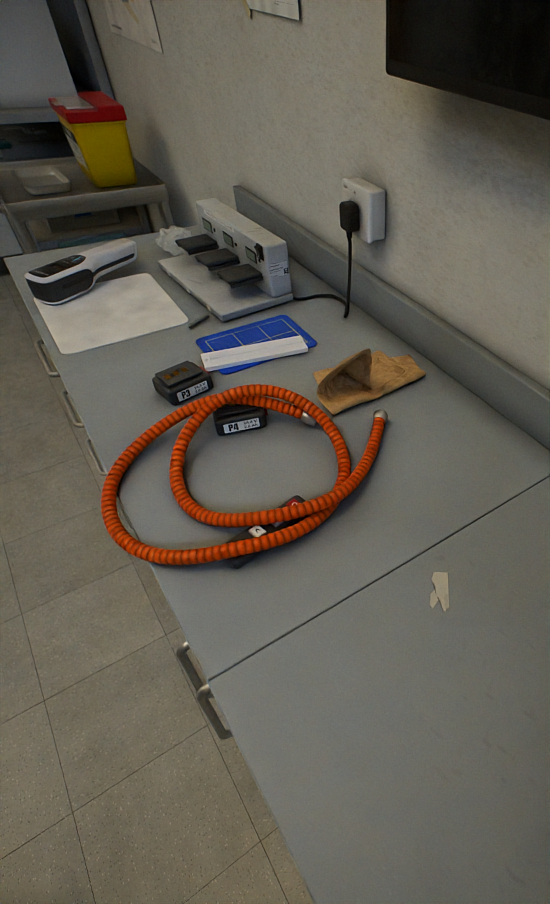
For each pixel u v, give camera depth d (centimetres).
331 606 57.3
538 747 48.0
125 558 166.3
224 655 52.3
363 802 43.9
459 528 66.4
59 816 116.4
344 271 105.3
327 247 108.3
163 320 98.0
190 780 123.0
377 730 48.1
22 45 178.0
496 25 51.5
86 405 78.9
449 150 73.1
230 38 109.1
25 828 114.6
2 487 184.2
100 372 85.2
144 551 58.6
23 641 144.5
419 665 53.0
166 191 167.9
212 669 51.2
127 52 163.0
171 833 115.4
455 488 71.4
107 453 71.8
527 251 69.3
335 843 41.7
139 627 149.8
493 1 50.8
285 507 62.2
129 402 80.1
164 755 126.4
